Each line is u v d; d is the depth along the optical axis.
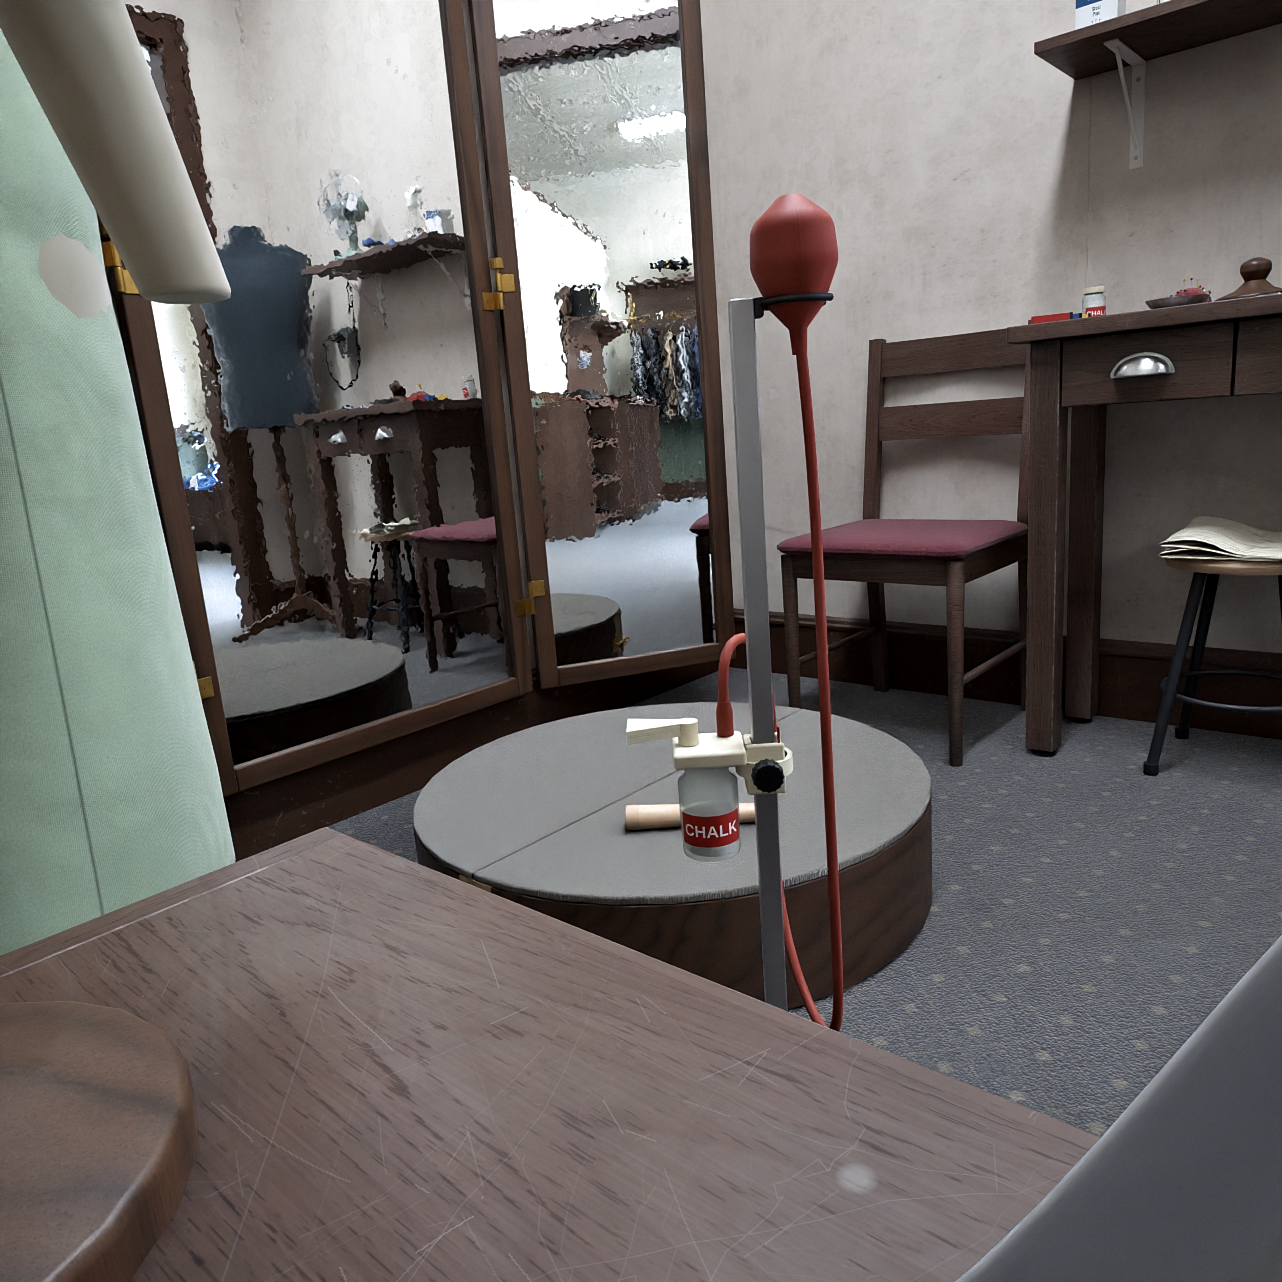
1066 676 2.140
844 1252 0.194
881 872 1.238
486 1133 0.235
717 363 2.233
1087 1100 1.008
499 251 2.032
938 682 2.432
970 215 2.155
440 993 0.296
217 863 0.707
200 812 0.688
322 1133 0.239
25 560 0.561
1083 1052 1.082
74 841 0.593
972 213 2.152
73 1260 0.190
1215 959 1.236
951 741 1.944
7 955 0.340
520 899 1.195
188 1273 0.201
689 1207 0.208
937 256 2.223
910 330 2.302
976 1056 1.089
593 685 2.435
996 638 2.309
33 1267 0.187
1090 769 1.884
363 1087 0.255
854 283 2.369
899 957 1.295
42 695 0.573
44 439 0.567
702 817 0.692
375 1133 0.238
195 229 0.500
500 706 2.206
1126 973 1.221
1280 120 1.763
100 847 0.606
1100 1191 0.105
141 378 1.528
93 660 0.597
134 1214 0.204
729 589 2.349
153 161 0.480
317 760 1.823
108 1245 0.196
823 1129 0.228
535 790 1.504
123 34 0.468
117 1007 0.302
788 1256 0.194
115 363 0.635
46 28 0.449
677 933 1.148
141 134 0.475
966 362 2.209
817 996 1.207
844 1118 0.231
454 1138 0.234
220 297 0.522
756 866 1.194
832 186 2.353
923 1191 0.208
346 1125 0.242
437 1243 0.204
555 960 0.309
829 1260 0.193
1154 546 2.053
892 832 1.259
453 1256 0.201
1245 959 1.231
